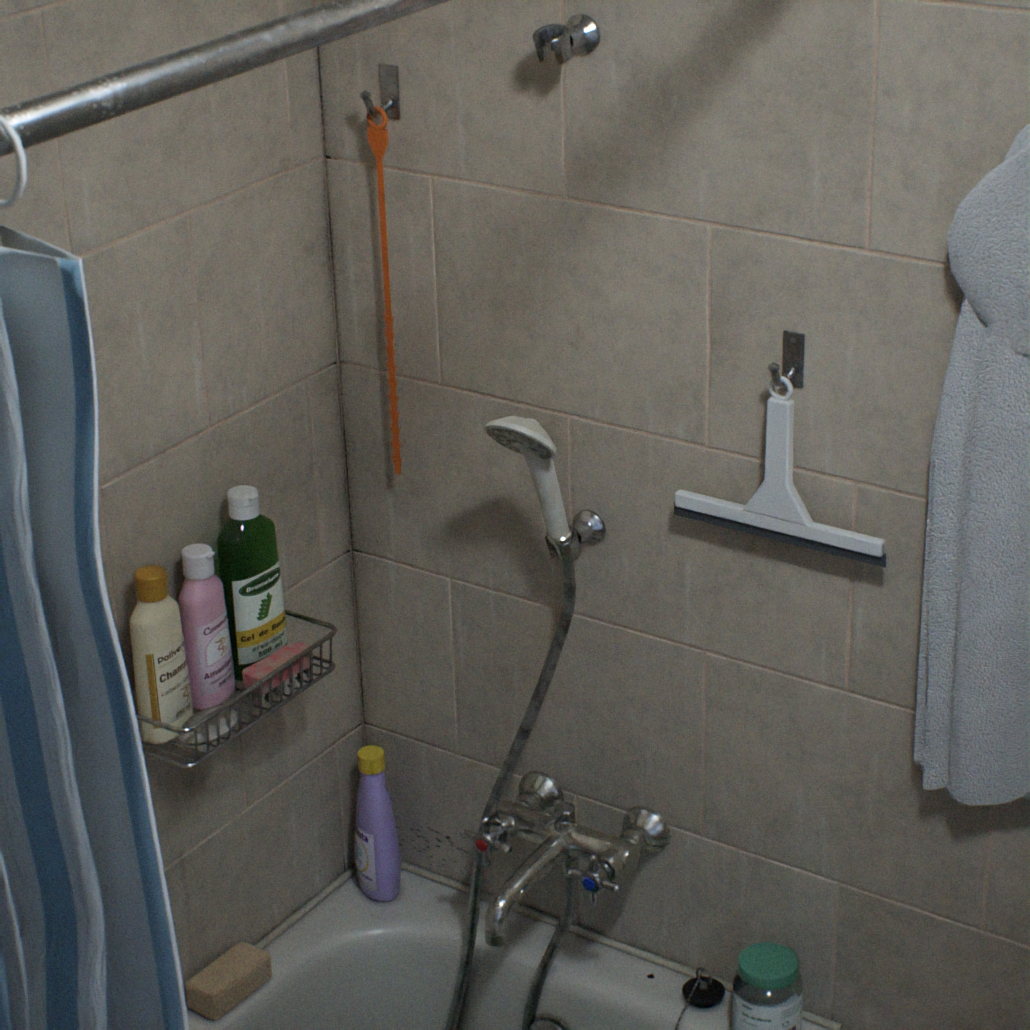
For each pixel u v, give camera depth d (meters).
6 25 2.048
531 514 2.531
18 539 1.104
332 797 2.810
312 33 1.266
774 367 2.207
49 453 1.125
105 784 1.236
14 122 1.090
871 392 2.213
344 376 2.610
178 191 2.301
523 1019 2.719
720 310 2.276
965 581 2.183
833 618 2.349
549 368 2.432
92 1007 1.256
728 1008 2.610
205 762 2.567
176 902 2.581
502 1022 2.750
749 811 2.522
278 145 2.421
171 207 2.297
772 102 2.147
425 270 2.476
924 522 2.238
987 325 2.068
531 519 2.534
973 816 2.348
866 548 2.250
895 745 2.369
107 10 2.154
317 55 2.444
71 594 1.160
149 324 2.310
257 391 2.490
